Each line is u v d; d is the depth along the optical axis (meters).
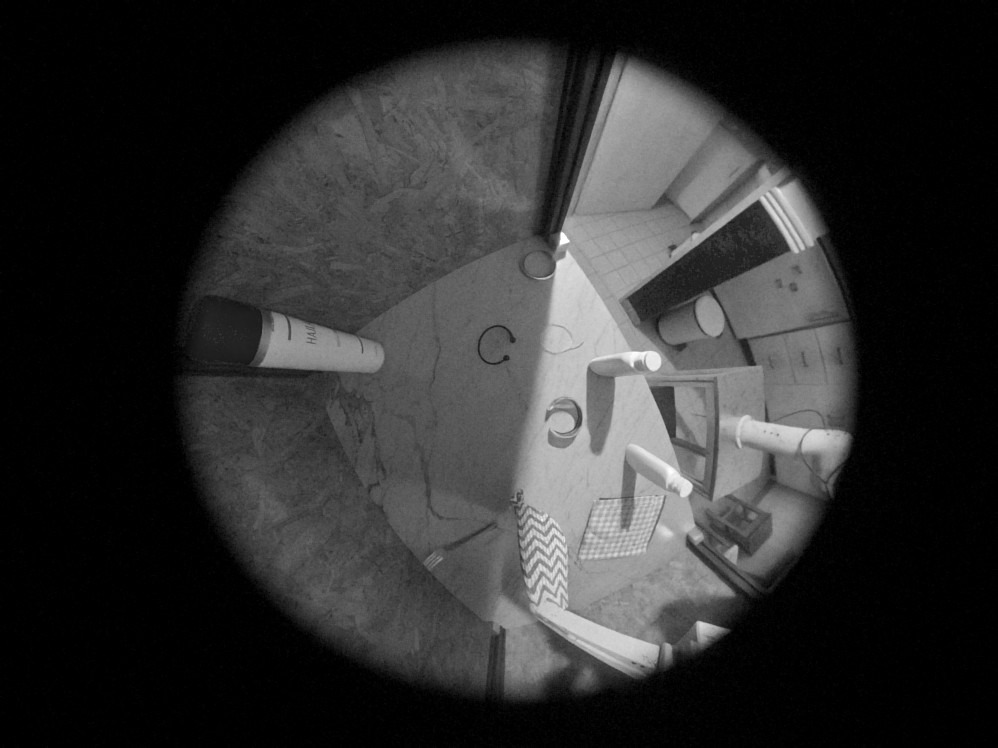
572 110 0.100
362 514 0.259
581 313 0.320
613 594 0.283
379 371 0.315
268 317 0.113
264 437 0.168
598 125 0.508
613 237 1.186
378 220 0.157
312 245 0.132
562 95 0.092
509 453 0.308
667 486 0.196
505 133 0.123
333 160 0.079
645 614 0.204
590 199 1.027
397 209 0.158
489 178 0.174
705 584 0.191
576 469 0.307
